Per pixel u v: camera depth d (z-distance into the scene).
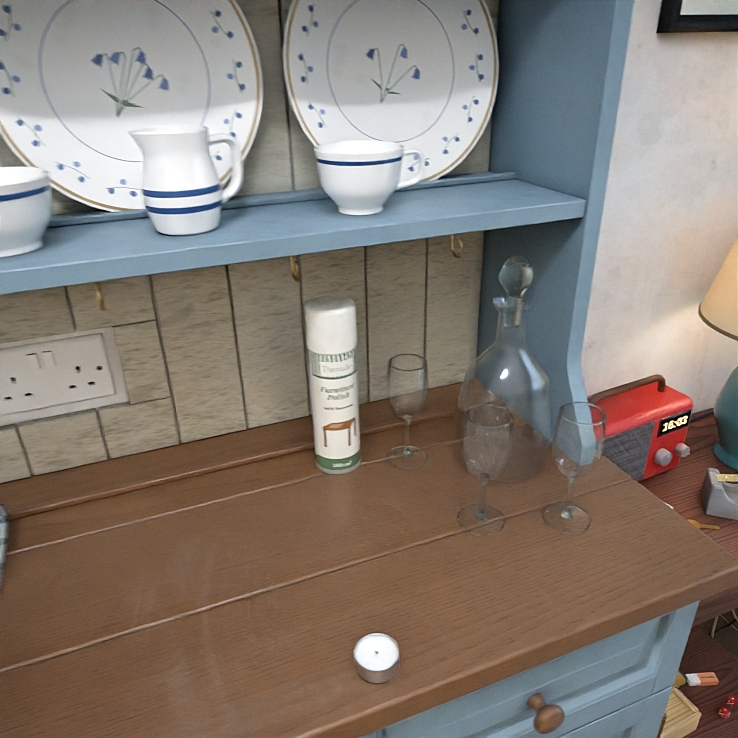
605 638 0.646
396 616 0.593
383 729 0.569
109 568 0.656
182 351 0.804
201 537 0.695
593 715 0.708
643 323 1.126
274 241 0.580
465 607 0.601
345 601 0.610
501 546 0.673
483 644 0.563
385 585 0.627
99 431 0.808
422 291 0.901
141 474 0.801
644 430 1.003
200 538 0.693
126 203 0.659
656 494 1.055
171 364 0.806
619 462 1.007
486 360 0.966
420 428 0.884
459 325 0.952
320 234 0.593
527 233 0.806
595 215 0.700
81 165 0.641
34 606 0.613
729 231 1.109
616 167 0.960
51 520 0.725
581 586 0.621
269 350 0.850
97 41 0.622
